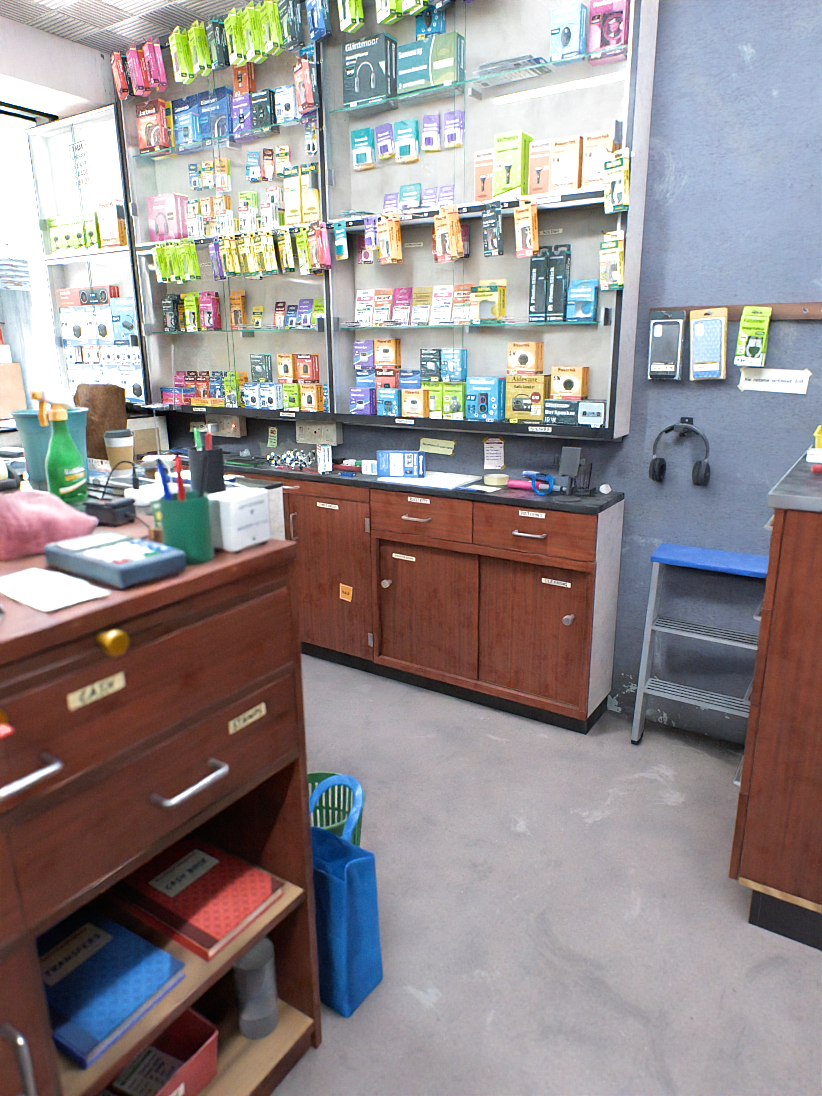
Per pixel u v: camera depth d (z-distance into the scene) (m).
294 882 1.243
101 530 1.159
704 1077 1.268
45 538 1.029
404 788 2.097
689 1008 1.398
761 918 1.581
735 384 2.078
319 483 2.689
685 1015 1.384
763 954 1.519
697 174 2.009
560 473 2.199
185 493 1.002
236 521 1.010
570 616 2.255
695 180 2.015
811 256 1.909
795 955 1.516
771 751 1.487
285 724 1.122
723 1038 1.338
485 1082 1.263
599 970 1.485
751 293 2.004
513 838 1.881
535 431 2.283
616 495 2.280
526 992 1.437
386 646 2.727
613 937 1.566
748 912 1.631
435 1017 1.385
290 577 1.084
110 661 0.843
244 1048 1.253
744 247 1.987
